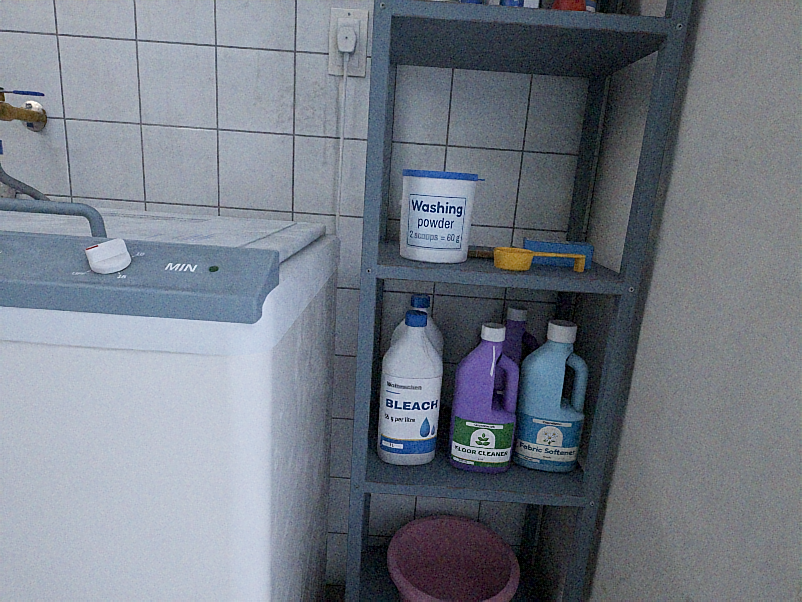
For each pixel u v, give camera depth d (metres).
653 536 0.701
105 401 0.482
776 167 0.515
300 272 0.616
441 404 1.139
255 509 0.521
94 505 0.510
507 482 0.862
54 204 0.547
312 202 1.035
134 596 0.537
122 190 1.035
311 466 0.806
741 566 0.525
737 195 0.573
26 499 0.510
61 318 0.460
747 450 0.528
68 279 0.456
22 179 1.032
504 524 1.212
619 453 0.823
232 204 1.038
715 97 0.628
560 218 1.035
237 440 0.492
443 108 0.987
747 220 0.553
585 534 0.854
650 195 0.718
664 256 0.724
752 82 0.561
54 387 0.480
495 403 0.883
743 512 0.528
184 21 0.957
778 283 0.501
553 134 0.996
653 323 0.742
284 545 0.633
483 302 1.080
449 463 0.907
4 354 0.472
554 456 0.888
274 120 0.997
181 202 1.039
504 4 0.708
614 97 0.947
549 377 0.858
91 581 0.533
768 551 0.490
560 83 0.973
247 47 0.966
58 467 0.500
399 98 0.984
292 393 0.616
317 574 0.976
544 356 0.866
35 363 0.474
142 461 0.497
